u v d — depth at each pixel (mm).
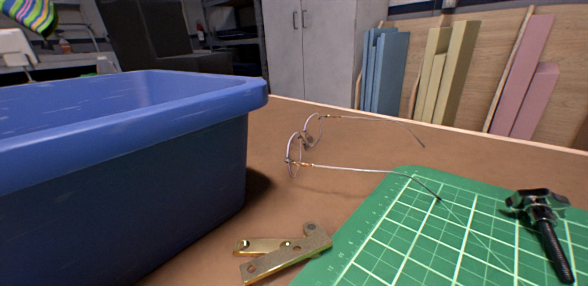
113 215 116
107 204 112
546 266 133
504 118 1059
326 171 247
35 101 235
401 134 323
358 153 280
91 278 119
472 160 248
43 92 239
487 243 149
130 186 117
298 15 1671
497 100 1040
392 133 328
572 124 1201
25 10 370
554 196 149
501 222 165
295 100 539
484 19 1296
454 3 1349
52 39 2812
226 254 158
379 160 261
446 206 183
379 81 1431
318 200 204
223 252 159
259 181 238
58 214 98
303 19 1612
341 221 179
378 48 1375
